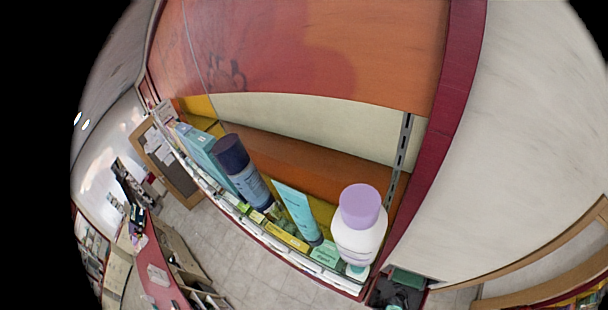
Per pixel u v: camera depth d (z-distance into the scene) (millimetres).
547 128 136
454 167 295
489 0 76
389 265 950
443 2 116
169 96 869
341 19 192
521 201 248
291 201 179
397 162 367
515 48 103
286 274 1930
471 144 244
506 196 266
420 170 303
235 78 386
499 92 161
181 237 2121
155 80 866
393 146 341
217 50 321
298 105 372
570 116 90
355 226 155
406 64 213
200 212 2519
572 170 125
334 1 169
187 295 994
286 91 354
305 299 1724
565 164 135
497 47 120
